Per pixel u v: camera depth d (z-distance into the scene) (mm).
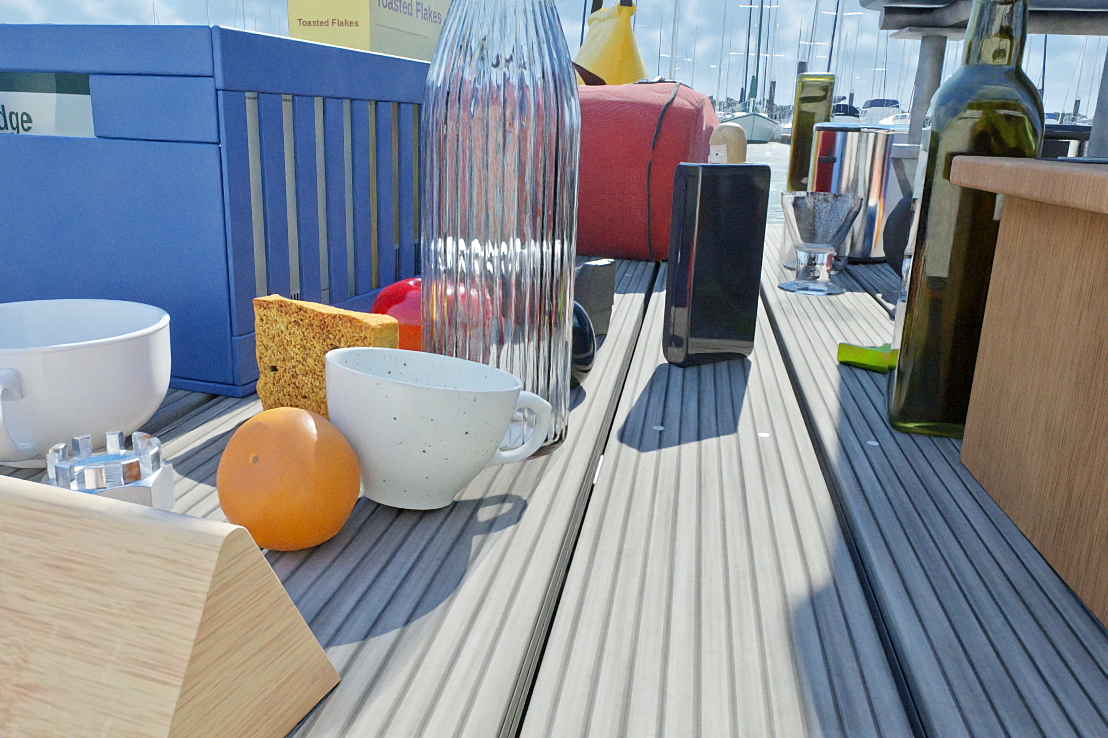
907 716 305
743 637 316
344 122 664
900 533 403
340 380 376
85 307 503
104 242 557
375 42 689
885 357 665
